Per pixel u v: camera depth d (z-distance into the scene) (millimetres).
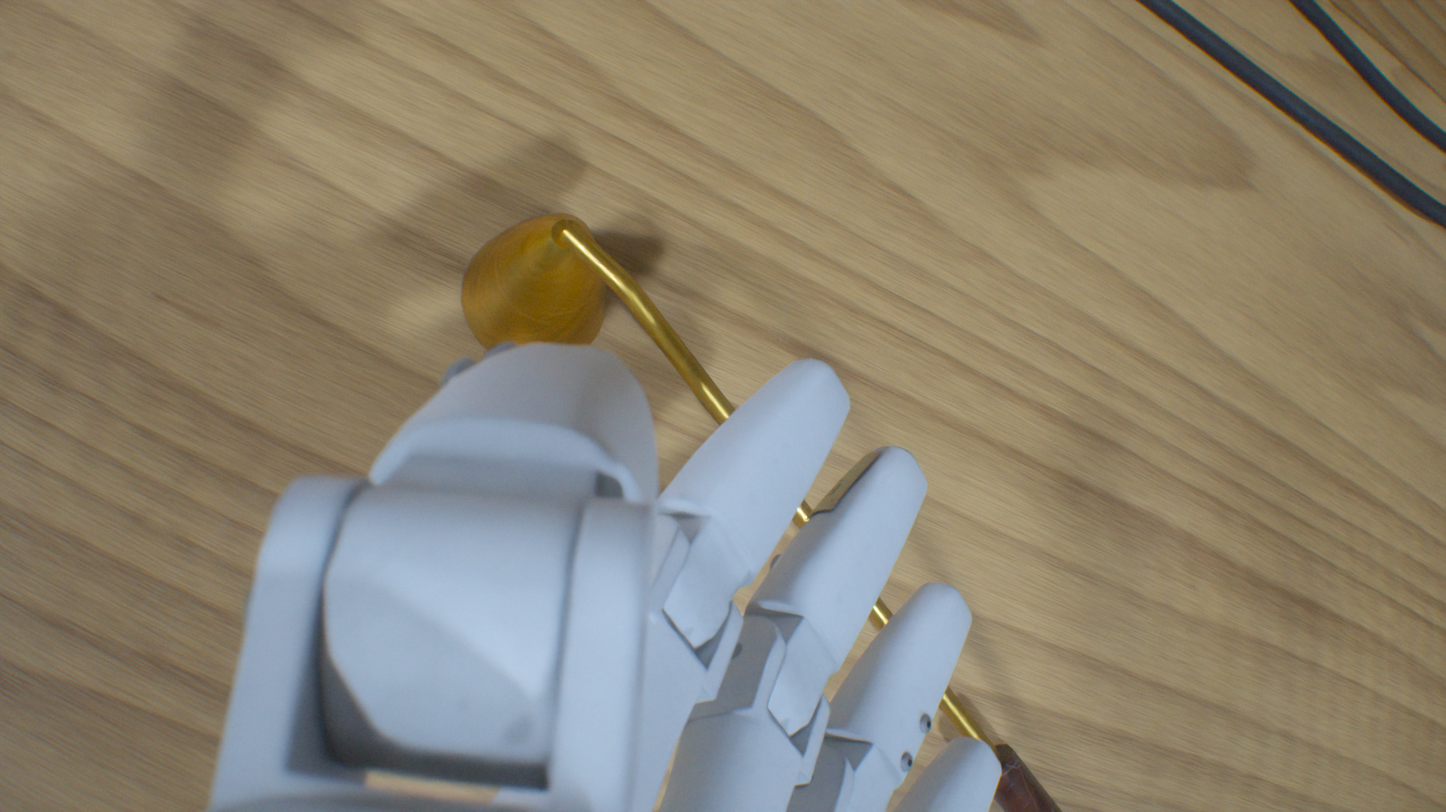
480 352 235
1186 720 271
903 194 279
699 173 262
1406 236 353
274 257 225
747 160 267
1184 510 286
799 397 136
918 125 286
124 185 217
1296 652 289
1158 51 327
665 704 107
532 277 212
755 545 125
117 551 200
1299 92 349
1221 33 342
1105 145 308
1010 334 280
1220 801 269
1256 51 346
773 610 137
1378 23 370
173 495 207
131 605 198
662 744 104
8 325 201
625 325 247
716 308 255
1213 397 298
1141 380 291
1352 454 315
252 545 210
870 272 270
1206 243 312
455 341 234
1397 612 307
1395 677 301
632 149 258
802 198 269
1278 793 276
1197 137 323
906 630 151
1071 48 313
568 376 57
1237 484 294
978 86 297
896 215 277
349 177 234
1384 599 306
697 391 208
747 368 254
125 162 218
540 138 251
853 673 148
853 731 139
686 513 125
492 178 245
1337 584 300
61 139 214
